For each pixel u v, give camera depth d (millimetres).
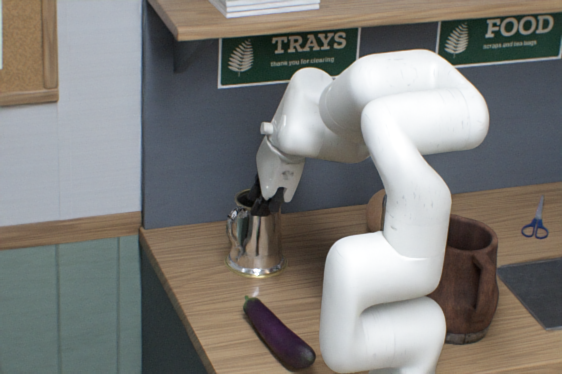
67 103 2711
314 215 2936
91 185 2802
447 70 2142
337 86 2191
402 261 2081
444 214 2066
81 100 2718
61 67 2676
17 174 2742
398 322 2142
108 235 2854
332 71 2825
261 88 2793
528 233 2922
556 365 2549
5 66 2629
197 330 2562
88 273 2879
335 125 2242
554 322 2631
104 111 2743
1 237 2782
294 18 2527
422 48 2868
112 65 2707
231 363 2483
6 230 2779
